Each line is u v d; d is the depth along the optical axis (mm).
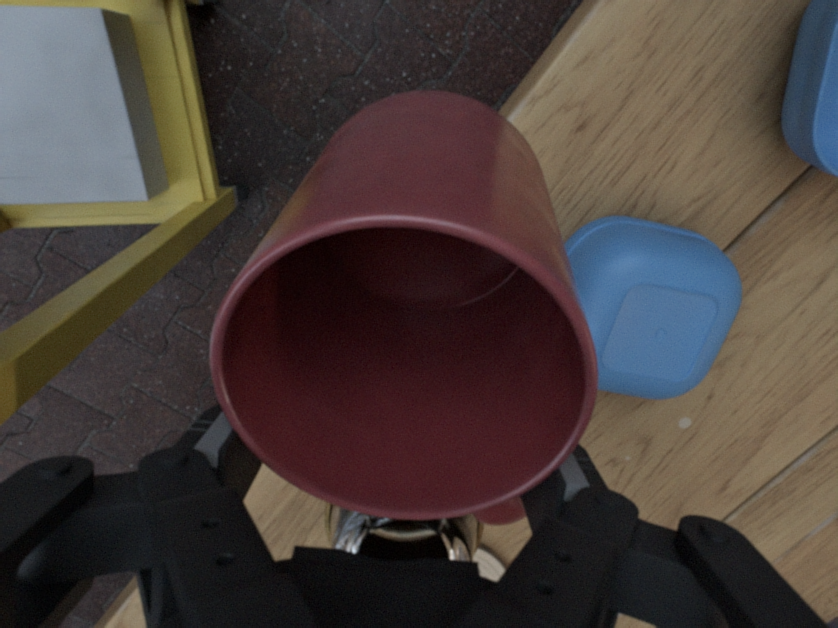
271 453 139
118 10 918
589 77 304
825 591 454
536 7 1149
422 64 1172
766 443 400
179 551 86
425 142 138
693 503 417
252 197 1250
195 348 1375
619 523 114
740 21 300
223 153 1213
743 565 107
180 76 966
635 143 319
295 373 162
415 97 175
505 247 104
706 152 323
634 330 311
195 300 1330
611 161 321
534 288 187
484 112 174
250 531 91
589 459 149
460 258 210
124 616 421
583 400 123
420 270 214
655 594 115
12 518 98
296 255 178
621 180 326
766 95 314
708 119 317
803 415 393
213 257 1295
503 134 166
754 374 379
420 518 145
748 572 105
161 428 1450
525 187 140
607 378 323
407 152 131
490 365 183
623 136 317
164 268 783
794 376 382
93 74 858
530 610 82
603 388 332
